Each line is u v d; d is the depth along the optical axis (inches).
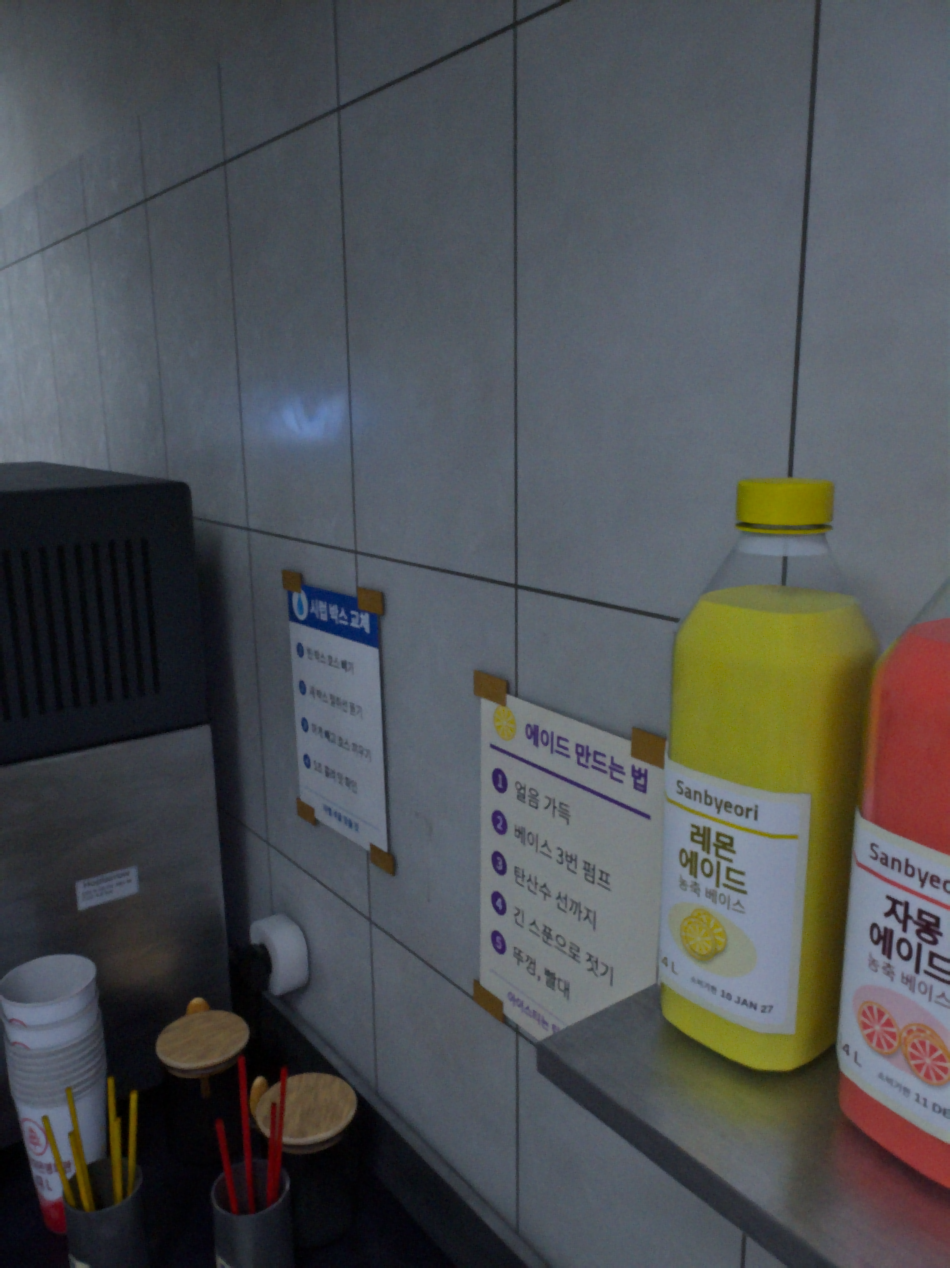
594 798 29.68
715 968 19.21
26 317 71.51
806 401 22.24
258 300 42.53
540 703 31.32
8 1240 41.19
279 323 41.34
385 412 35.95
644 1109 18.48
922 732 15.36
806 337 22.01
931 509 20.32
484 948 35.63
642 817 28.16
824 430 21.99
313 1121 40.07
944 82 18.89
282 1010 50.59
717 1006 19.32
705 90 23.15
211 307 46.40
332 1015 47.24
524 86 27.87
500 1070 36.28
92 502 42.53
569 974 31.90
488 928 35.23
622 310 26.19
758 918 18.36
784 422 22.77
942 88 18.94
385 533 37.15
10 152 68.64
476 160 29.95
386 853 40.32
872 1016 16.81
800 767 17.57
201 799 48.00
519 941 33.84
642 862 28.43
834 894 18.72
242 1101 38.07
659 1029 20.83
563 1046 20.31
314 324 39.06
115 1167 36.44
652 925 28.48
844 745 18.01
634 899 28.93
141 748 45.75
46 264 65.83
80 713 43.81
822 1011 19.20
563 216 27.40
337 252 36.94
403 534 36.18
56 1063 39.25
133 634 44.57
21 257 70.28
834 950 19.10
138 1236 37.61
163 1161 45.41
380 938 42.22
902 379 20.40
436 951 38.67
